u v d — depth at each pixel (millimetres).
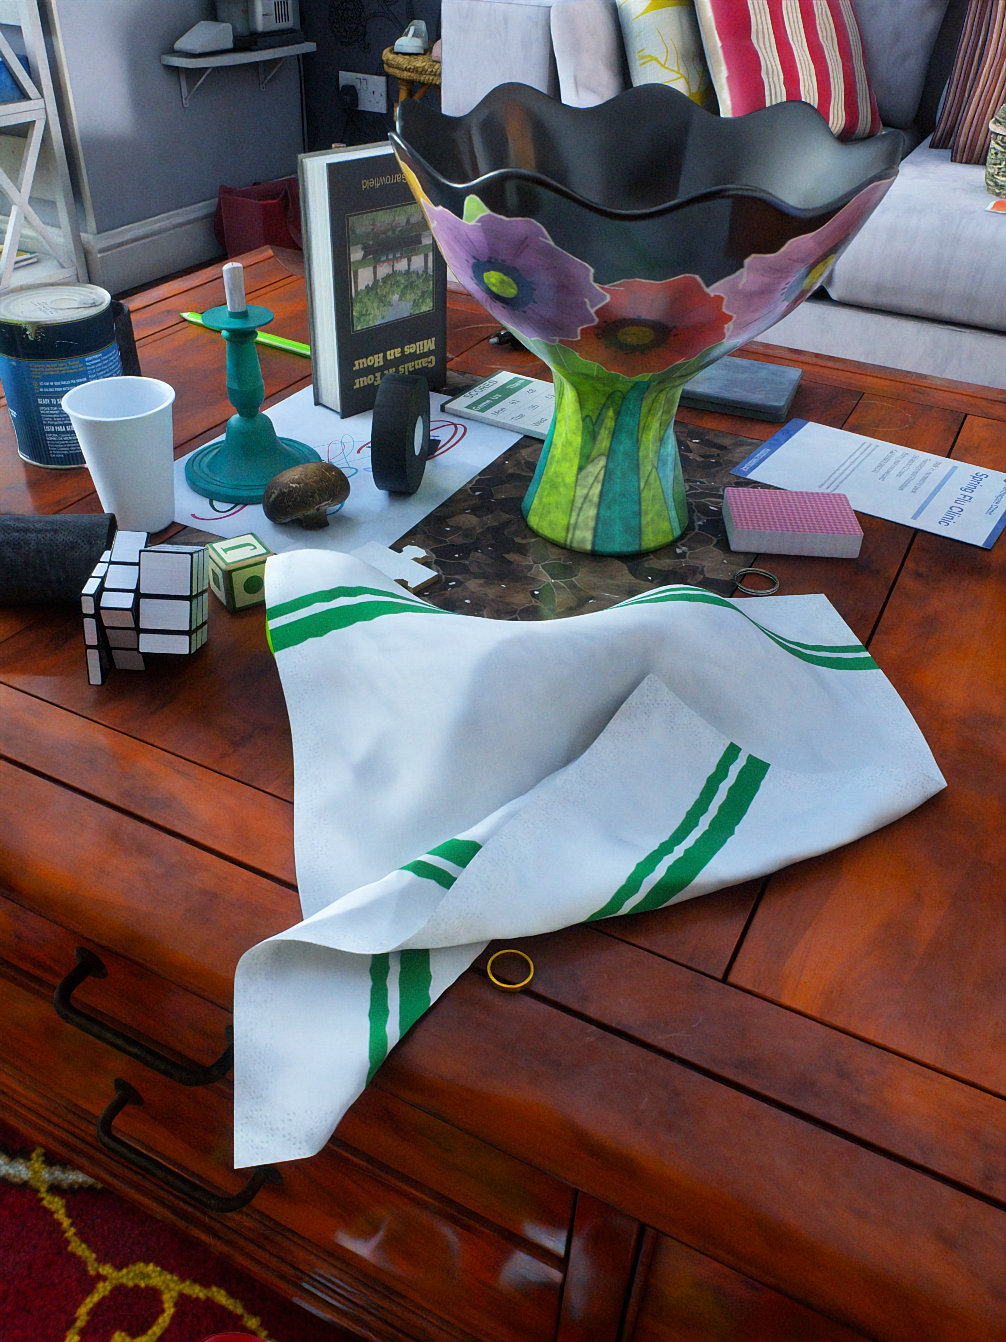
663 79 1843
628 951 472
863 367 1052
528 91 749
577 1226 489
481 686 517
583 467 726
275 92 2892
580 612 687
